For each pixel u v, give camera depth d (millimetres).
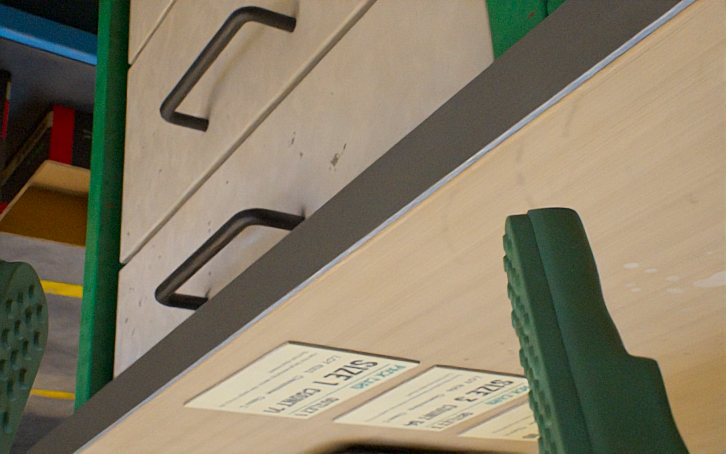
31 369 158
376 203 501
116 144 1091
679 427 912
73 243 1928
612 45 376
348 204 525
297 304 579
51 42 1551
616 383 123
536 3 476
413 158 479
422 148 474
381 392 752
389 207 490
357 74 655
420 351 671
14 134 1768
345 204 528
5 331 149
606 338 130
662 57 377
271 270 590
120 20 1163
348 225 521
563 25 402
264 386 709
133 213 1006
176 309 856
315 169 682
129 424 778
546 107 405
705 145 441
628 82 391
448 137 457
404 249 519
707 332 674
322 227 546
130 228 1005
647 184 471
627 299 608
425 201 473
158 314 891
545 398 129
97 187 1067
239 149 803
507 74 428
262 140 767
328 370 686
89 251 1048
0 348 145
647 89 397
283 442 866
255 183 764
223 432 821
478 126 439
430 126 472
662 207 495
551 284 140
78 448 838
